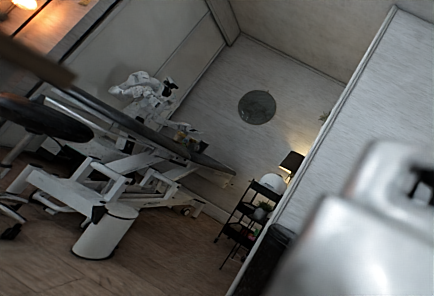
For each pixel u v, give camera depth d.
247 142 3.167
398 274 0.148
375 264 0.159
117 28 2.031
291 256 0.209
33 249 1.006
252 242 2.124
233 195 2.996
